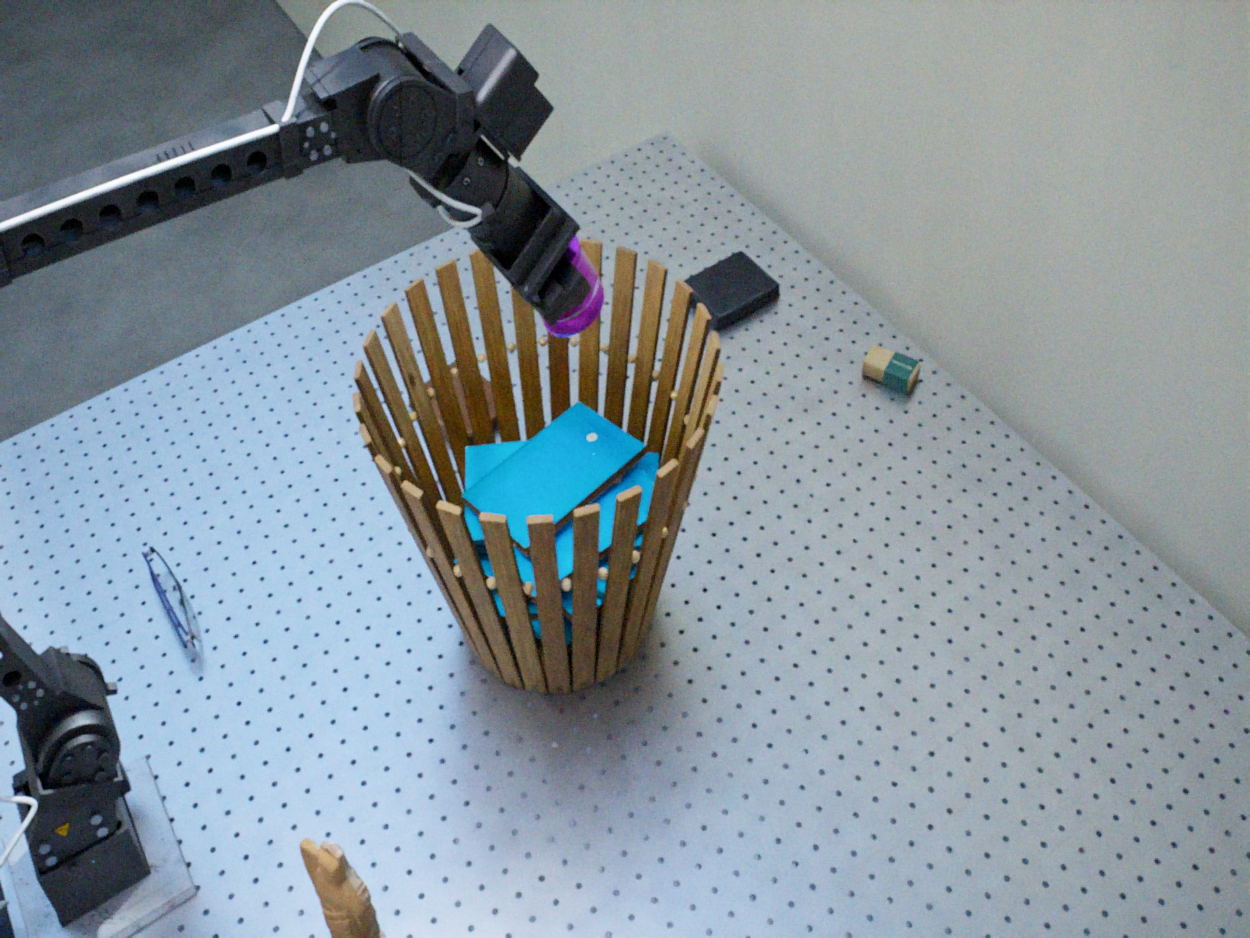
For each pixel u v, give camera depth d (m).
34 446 1.498
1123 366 1.332
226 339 1.624
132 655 1.281
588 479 1.192
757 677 1.243
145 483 1.450
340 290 1.686
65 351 2.804
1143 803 1.131
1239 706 1.196
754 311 1.628
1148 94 1.183
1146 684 1.219
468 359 1.277
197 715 1.229
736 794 1.155
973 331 1.533
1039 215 1.368
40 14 3.981
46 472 1.467
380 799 1.161
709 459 1.449
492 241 0.989
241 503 1.424
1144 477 1.358
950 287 1.543
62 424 1.523
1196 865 1.087
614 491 1.204
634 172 1.855
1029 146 1.346
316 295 1.680
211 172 0.865
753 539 1.365
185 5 3.967
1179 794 1.135
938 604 1.296
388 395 1.183
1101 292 1.325
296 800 1.162
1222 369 1.215
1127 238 1.268
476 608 1.135
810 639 1.272
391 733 1.210
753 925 1.068
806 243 1.790
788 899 1.083
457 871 1.110
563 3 2.201
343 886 0.935
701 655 1.263
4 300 2.943
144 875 1.094
